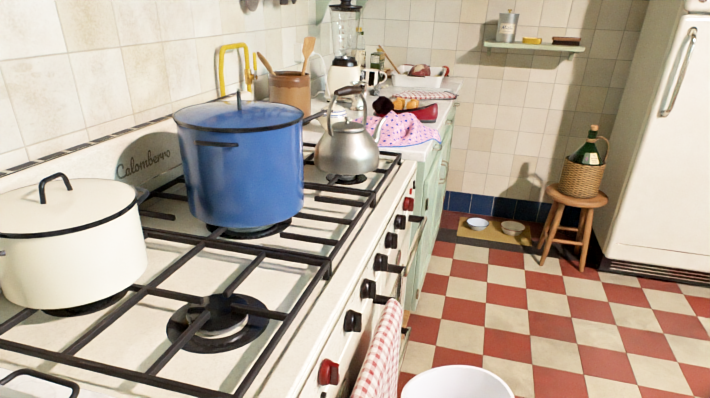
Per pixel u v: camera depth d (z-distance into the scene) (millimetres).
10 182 764
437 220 2683
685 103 2077
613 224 2462
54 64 905
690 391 1825
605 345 2056
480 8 2701
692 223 2296
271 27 1747
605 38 2609
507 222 3065
